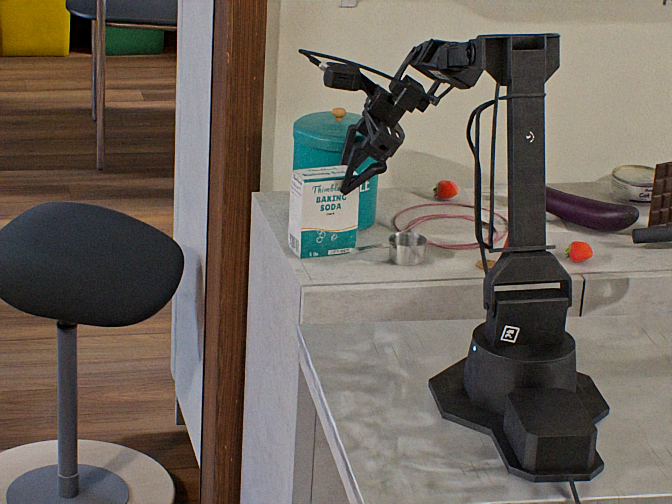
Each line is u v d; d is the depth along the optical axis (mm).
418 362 2186
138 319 3112
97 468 3495
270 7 2575
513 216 2031
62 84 5959
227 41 2571
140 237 3200
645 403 2114
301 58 2618
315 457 2426
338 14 2604
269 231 2532
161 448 3646
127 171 5194
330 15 2602
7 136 5428
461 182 2759
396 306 2362
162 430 3719
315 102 2650
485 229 2562
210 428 2882
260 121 2624
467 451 1978
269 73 2615
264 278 2583
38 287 3034
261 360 2632
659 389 2152
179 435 3702
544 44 2019
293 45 2607
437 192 2659
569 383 2061
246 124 2621
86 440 3585
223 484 2861
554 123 2756
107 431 3701
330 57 2339
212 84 2740
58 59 6233
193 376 3403
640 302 2448
